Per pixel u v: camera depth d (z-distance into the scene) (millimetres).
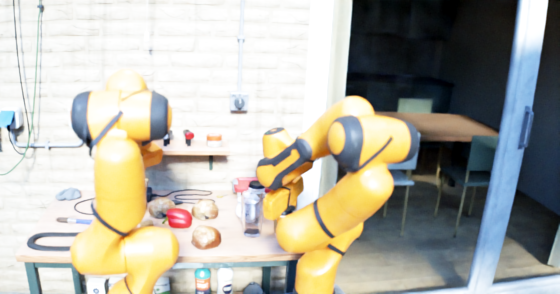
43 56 1697
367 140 942
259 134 1939
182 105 1849
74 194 1769
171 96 1829
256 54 1835
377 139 949
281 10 1795
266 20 1797
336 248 1198
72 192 1768
